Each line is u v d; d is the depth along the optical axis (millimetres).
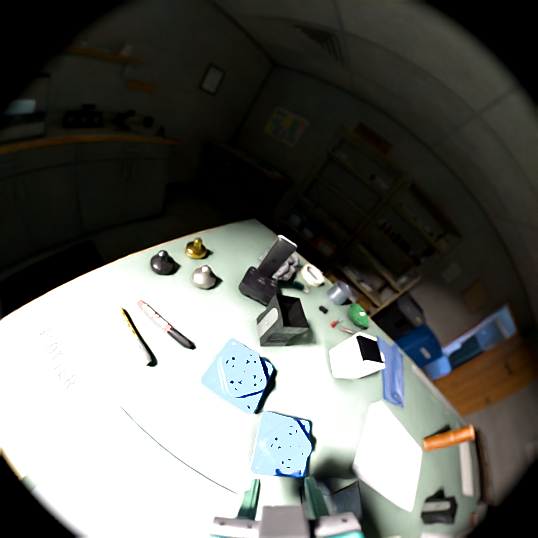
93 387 161
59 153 490
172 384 236
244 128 2266
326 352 463
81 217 926
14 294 458
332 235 2466
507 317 2160
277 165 2355
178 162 1974
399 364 575
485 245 1382
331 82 1429
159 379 230
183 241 461
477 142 634
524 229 687
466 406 1559
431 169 1443
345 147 1838
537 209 416
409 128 1316
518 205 620
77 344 179
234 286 454
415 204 1736
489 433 936
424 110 858
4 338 86
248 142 2359
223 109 1780
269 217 2808
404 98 909
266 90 1822
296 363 391
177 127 1540
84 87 464
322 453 260
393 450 287
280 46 1046
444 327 2094
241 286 417
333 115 1687
